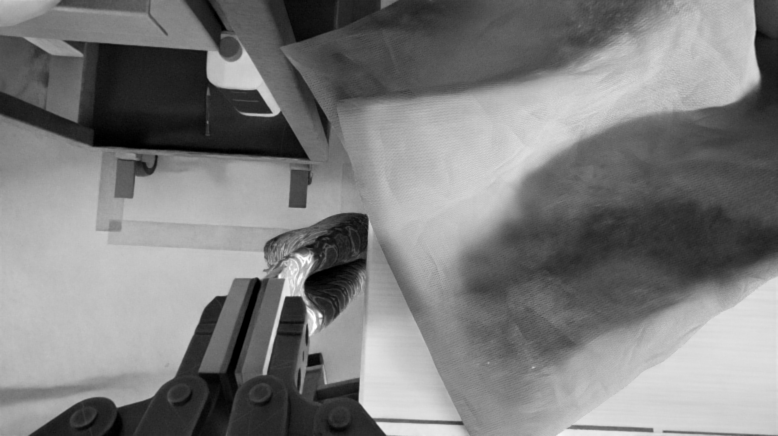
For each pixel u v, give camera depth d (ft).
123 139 2.810
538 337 0.743
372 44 0.795
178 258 3.207
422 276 0.760
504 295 0.775
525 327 0.751
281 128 2.861
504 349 0.752
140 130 2.818
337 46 0.783
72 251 3.175
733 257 0.711
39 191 3.187
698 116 0.761
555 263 0.780
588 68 0.593
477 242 0.776
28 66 3.233
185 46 1.044
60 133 2.396
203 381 0.373
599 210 0.797
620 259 0.766
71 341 3.140
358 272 1.653
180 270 3.202
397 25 0.801
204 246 3.219
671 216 0.770
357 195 3.292
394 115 0.617
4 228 3.162
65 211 3.188
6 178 3.182
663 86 0.693
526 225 0.790
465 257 0.777
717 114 0.766
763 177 0.726
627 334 0.724
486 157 0.676
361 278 1.627
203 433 0.366
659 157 0.792
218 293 3.206
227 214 3.241
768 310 0.818
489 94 0.600
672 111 0.750
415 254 0.749
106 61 2.833
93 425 0.342
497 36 0.723
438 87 0.603
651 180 0.794
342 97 0.753
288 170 3.280
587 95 0.638
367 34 0.795
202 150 2.830
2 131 3.199
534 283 0.772
